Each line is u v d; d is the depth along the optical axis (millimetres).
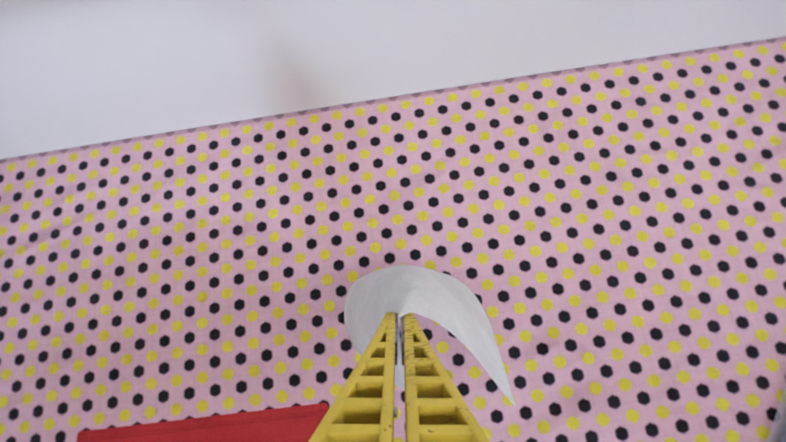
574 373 426
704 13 450
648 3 426
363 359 149
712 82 499
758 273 437
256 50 422
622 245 457
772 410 403
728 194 462
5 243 520
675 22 458
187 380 457
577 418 415
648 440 405
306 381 446
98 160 541
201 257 493
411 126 516
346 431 111
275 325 465
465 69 494
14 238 521
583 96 508
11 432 457
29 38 371
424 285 252
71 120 493
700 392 412
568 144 493
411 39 435
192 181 521
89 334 480
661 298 439
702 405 409
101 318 483
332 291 470
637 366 423
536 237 467
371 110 527
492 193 485
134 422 449
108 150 543
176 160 531
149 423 447
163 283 489
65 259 507
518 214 476
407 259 472
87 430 450
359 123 523
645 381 419
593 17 436
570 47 479
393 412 121
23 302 497
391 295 232
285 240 490
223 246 495
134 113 496
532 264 459
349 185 502
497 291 455
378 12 394
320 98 514
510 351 437
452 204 485
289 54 434
